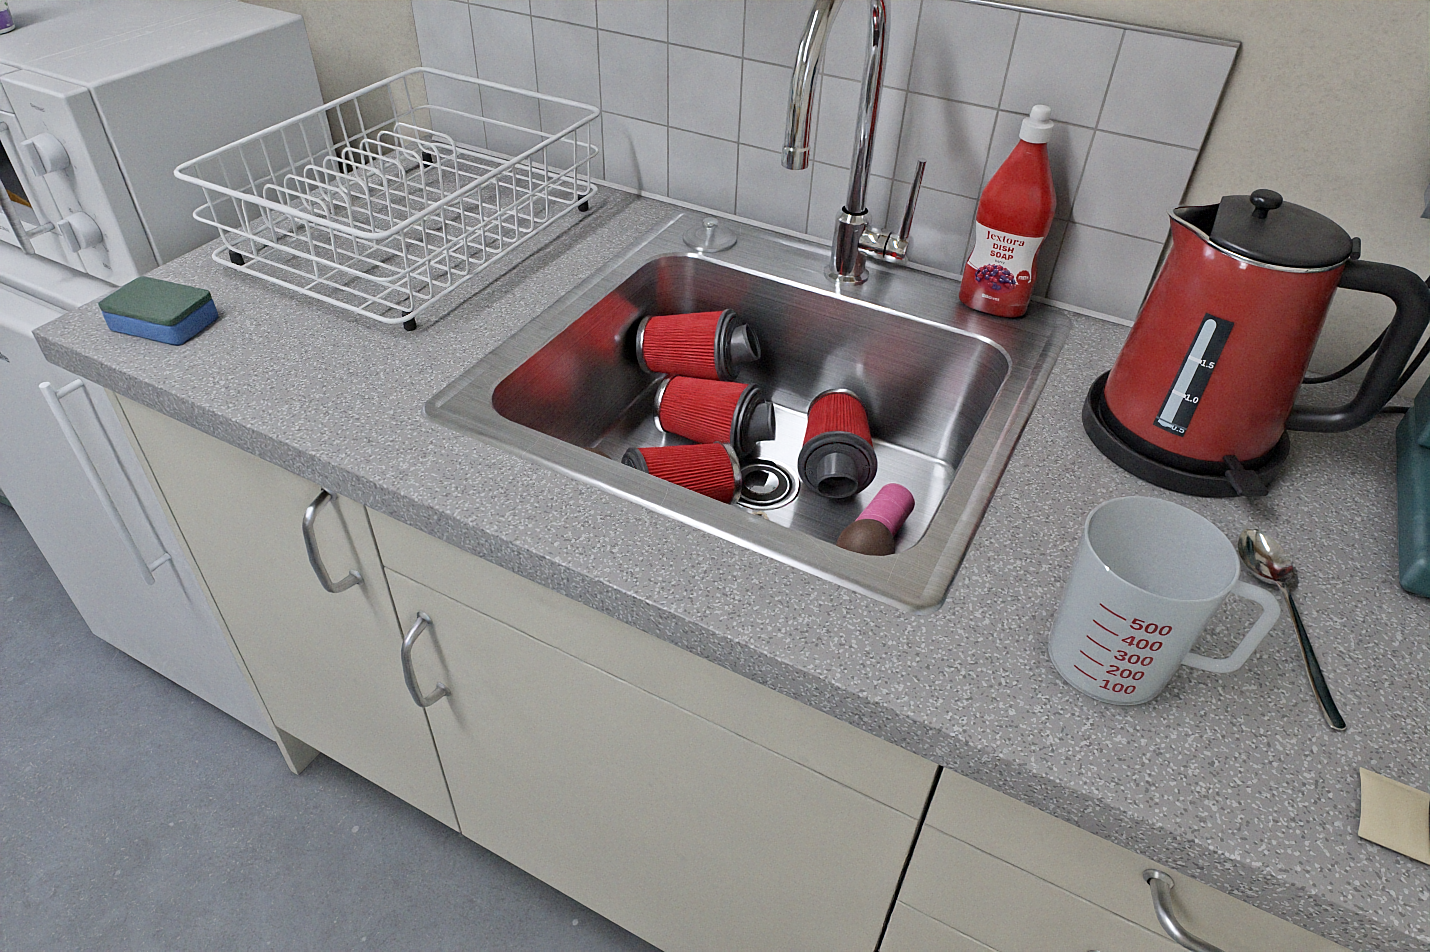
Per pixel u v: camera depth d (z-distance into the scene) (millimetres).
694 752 915
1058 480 853
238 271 1059
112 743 1650
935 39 977
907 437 1138
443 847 1525
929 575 758
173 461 1107
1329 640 721
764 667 709
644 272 1136
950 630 719
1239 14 848
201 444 1044
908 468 1122
